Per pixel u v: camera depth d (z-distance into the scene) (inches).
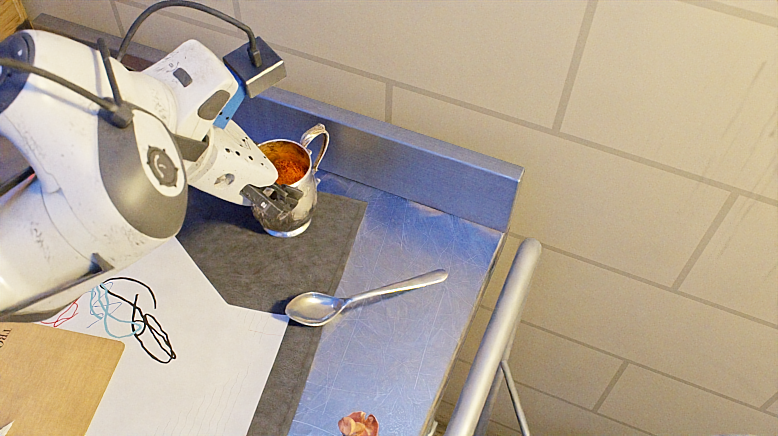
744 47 24.40
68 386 28.41
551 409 50.36
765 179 28.15
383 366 29.71
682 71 26.13
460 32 29.03
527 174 33.61
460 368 51.35
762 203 29.11
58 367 28.91
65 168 18.44
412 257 33.16
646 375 42.17
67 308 30.79
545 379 47.49
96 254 19.14
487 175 31.56
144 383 28.75
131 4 36.16
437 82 31.61
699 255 32.88
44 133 18.38
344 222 34.15
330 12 31.10
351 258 33.05
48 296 18.92
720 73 25.53
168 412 28.02
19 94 18.08
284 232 32.89
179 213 20.13
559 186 33.33
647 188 31.14
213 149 25.17
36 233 18.91
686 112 27.39
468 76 30.61
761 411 40.09
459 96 31.69
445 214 34.78
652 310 37.35
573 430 51.41
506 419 54.61
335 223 34.10
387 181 34.85
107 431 27.46
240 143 27.50
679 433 45.64
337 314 30.84
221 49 35.92
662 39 25.50
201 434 27.53
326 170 36.26
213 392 28.62
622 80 27.52
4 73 18.46
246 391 28.59
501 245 33.85
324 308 31.10
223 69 23.51
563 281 38.65
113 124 19.15
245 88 25.06
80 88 17.86
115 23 37.87
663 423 45.52
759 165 27.78
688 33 24.90
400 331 30.75
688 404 42.65
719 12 23.85
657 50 25.92
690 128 27.86
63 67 18.90
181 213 20.28
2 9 37.59
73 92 18.95
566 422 50.92
